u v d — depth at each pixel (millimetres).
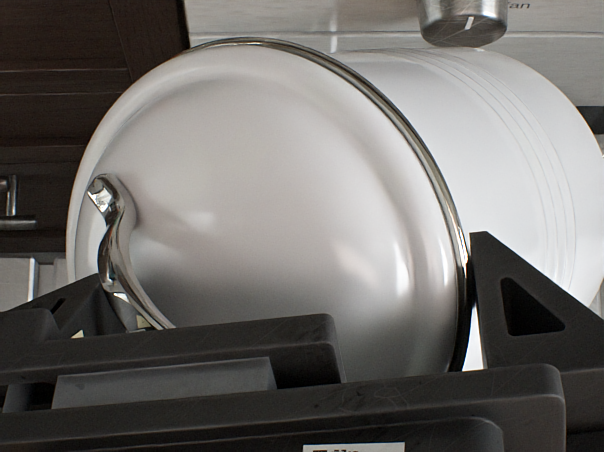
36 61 714
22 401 214
